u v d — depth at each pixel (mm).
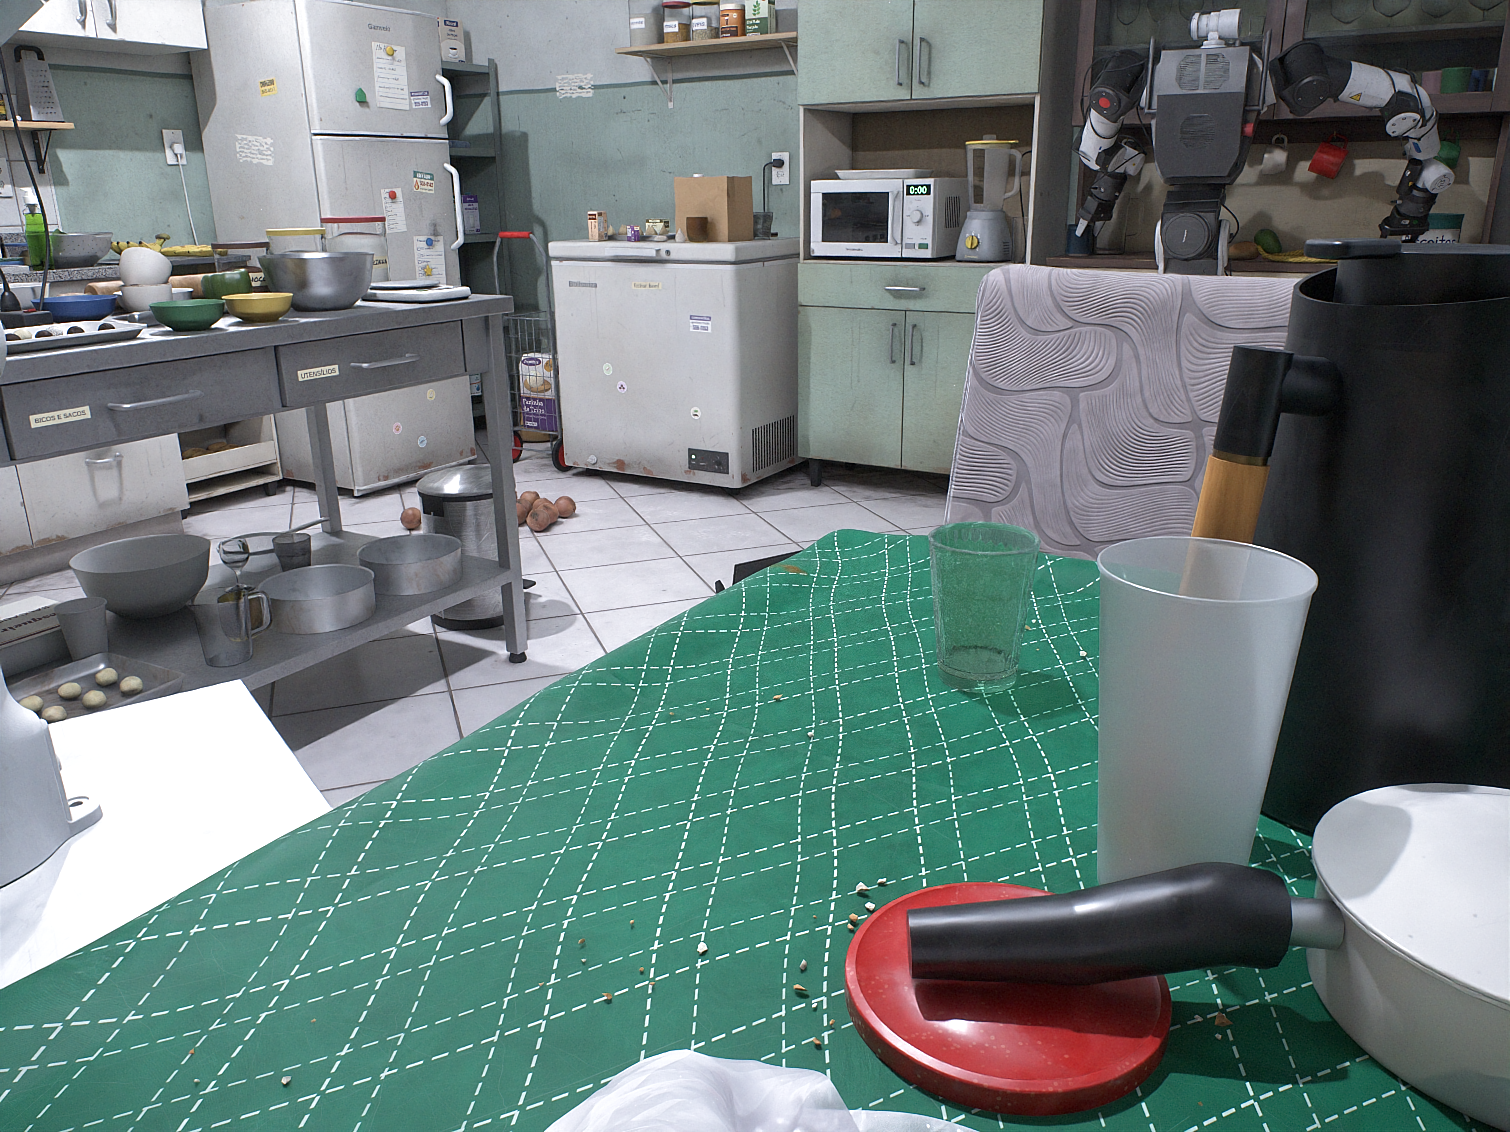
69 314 2020
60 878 737
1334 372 495
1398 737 507
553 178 4988
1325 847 433
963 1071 383
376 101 3960
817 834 546
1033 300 1386
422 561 2482
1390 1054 390
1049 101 3571
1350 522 500
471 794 586
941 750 626
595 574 3367
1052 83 3570
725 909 490
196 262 3862
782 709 677
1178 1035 413
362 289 2237
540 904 495
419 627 2974
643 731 652
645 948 465
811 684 711
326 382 2137
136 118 3937
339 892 503
